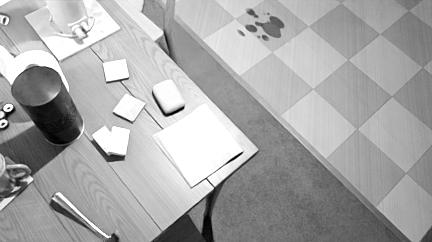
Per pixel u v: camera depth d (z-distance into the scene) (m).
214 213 1.639
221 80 1.967
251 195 1.692
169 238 1.146
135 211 0.880
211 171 0.939
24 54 0.933
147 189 0.907
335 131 1.886
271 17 2.204
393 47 2.183
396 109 1.982
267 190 1.709
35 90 0.867
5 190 0.846
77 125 0.921
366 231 1.662
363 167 1.807
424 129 1.940
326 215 1.680
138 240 0.851
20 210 0.858
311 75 2.035
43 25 1.095
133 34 1.123
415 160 1.850
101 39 1.098
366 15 2.285
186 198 0.906
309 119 1.905
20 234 0.834
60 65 1.049
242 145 0.985
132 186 0.907
